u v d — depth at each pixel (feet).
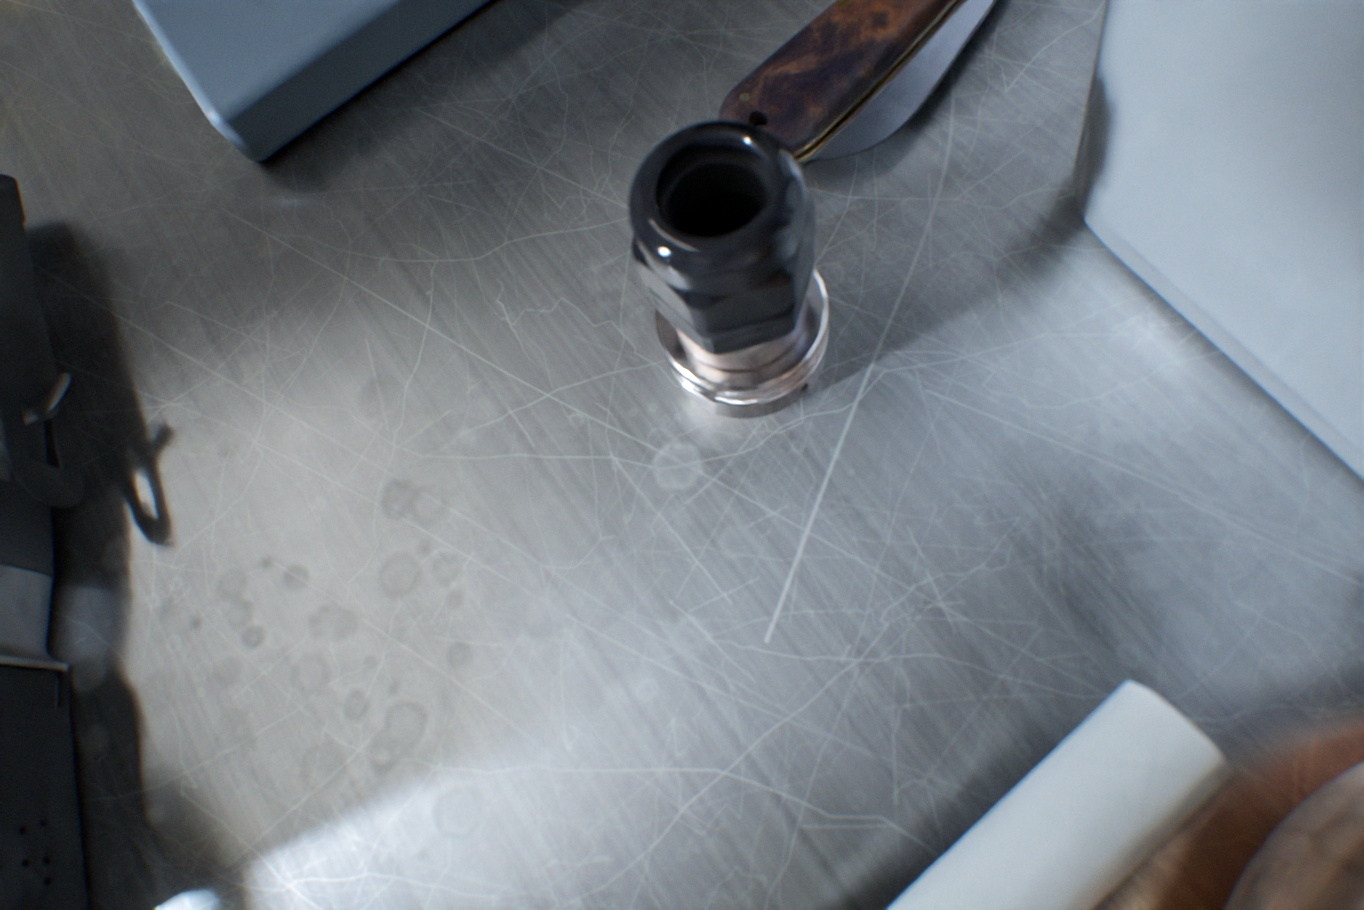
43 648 0.674
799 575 0.619
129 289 0.793
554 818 0.596
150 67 0.875
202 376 0.751
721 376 0.611
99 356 0.776
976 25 0.701
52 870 0.607
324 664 0.655
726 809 0.580
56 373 0.735
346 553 0.679
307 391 0.729
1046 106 0.699
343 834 0.615
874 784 0.570
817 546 0.623
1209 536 0.583
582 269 0.722
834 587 0.612
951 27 0.705
